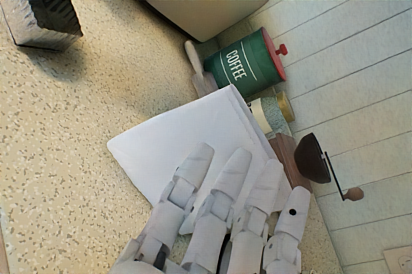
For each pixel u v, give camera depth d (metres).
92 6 0.370
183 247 0.356
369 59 0.668
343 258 0.682
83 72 0.314
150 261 0.096
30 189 0.220
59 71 0.285
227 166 0.149
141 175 0.305
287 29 0.750
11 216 0.202
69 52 0.306
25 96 0.244
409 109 0.632
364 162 0.668
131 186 0.315
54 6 0.294
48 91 0.266
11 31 0.249
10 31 0.250
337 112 0.695
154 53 0.469
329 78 0.705
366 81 0.670
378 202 0.654
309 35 0.726
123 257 0.088
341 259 0.684
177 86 0.499
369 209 0.661
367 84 0.669
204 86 0.531
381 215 0.651
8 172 0.210
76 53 0.315
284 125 0.727
